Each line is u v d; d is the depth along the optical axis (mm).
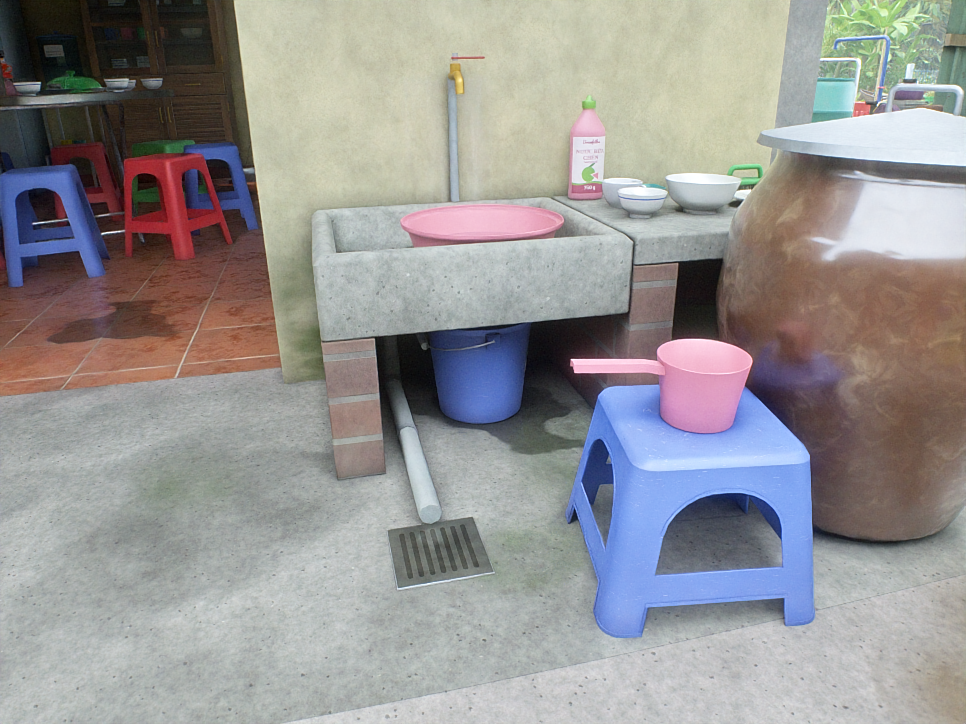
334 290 1216
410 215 1551
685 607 1022
